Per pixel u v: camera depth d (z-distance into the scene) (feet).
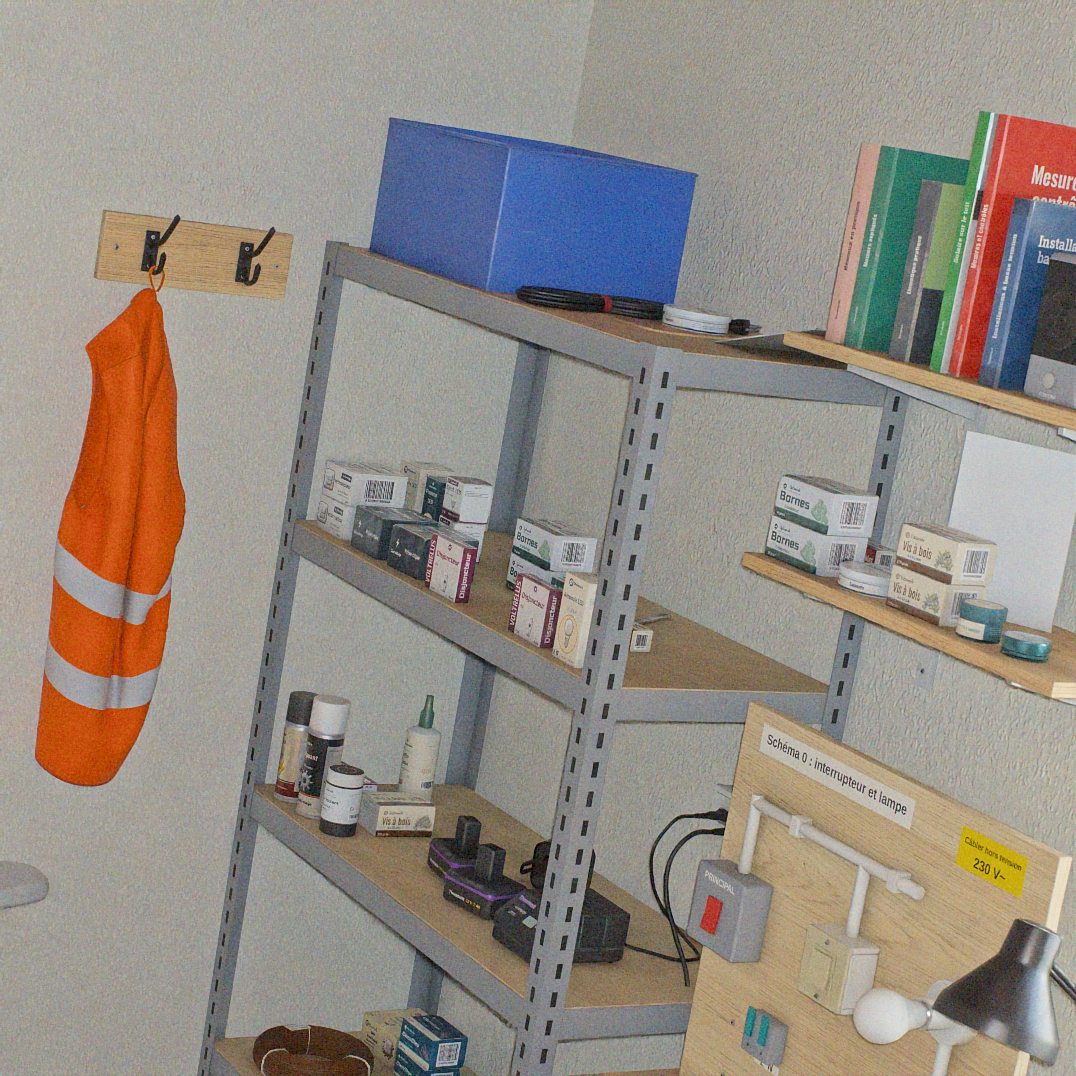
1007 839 9.238
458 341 13.391
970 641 9.480
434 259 12.044
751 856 10.461
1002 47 10.632
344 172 12.838
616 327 10.876
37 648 12.611
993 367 9.429
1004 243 9.597
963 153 10.804
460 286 11.624
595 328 10.668
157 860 13.219
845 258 10.217
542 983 10.699
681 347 10.487
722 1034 10.623
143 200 12.342
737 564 12.002
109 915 13.155
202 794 13.260
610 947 11.411
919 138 11.051
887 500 11.011
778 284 11.848
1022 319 9.405
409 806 12.744
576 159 11.624
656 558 12.568
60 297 12.248
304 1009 13.881
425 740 13.323
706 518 12.231
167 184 12.384
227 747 13.269
